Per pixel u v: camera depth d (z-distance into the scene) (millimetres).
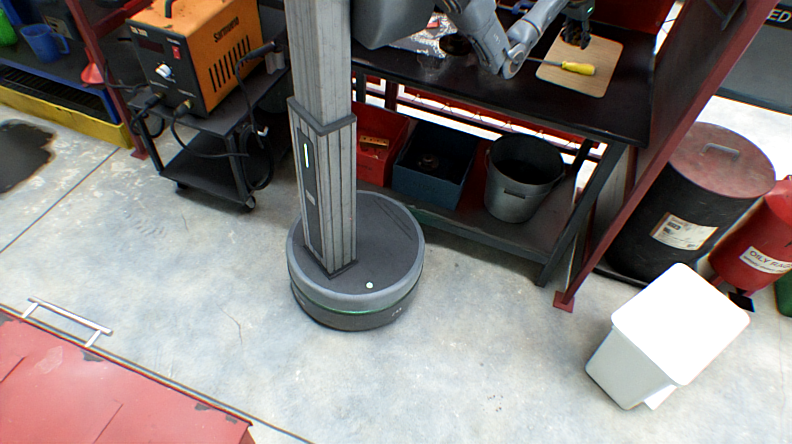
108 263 1984
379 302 1700
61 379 796
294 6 1036
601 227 1797
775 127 2852
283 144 2272
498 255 2138
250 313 1886
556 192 2096
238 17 1765
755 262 1893
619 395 1712
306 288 1706
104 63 1992
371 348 1829
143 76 2230
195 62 1626
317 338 1839
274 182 2322
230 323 1854
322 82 1113
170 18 1593
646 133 1385
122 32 2043
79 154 2353
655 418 1733
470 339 1878
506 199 1861
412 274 1744
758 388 1830
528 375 1803
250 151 2229
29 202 2152
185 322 1845
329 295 1668
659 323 1525
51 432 746
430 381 1764
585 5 1306
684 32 1584
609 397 1770
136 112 1864
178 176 2104
